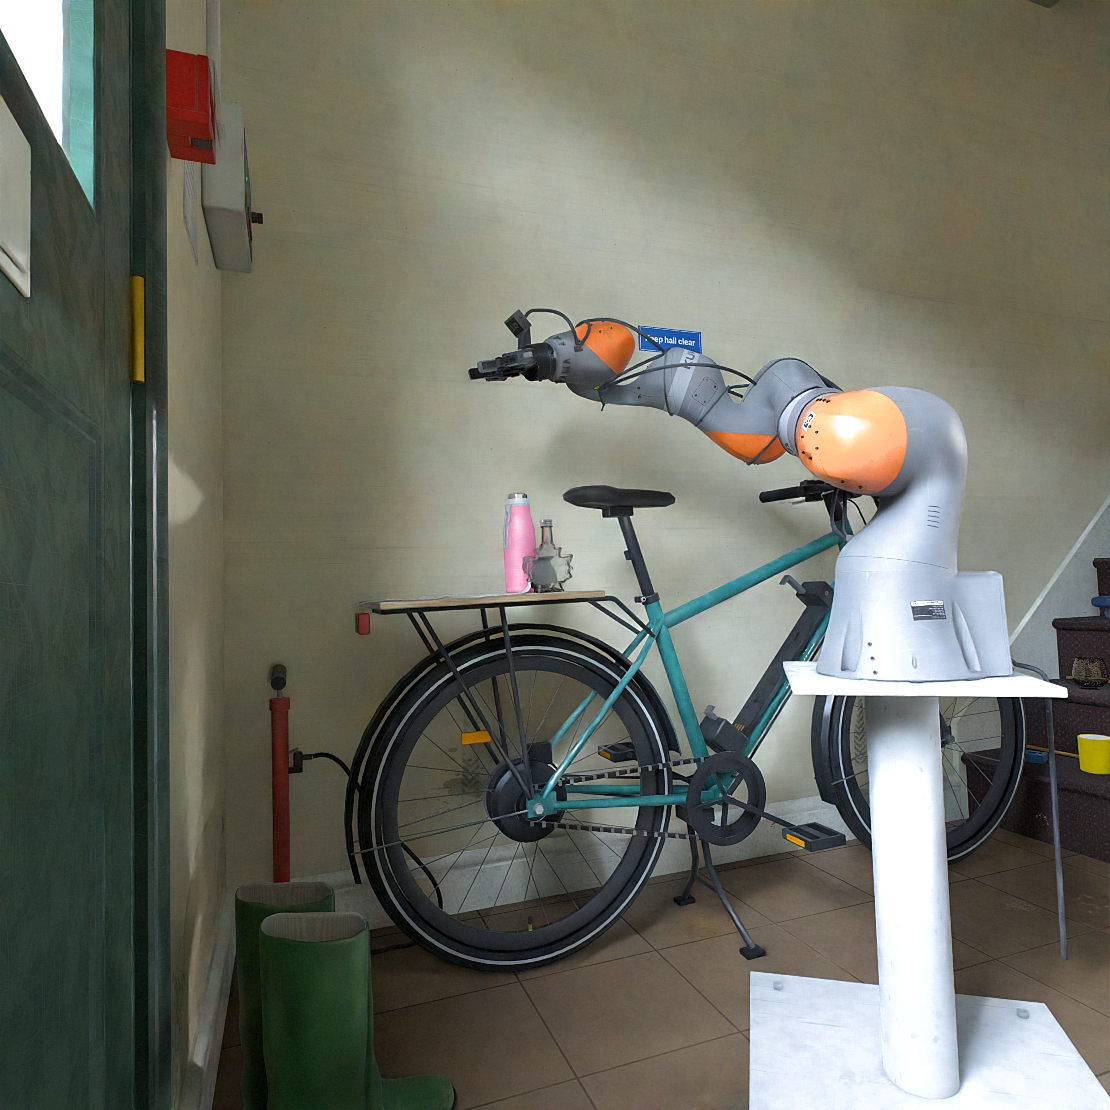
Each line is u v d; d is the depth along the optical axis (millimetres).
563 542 1866
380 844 1340
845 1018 1227
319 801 1627
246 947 919
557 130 1925
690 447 2014
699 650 1988
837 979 1371
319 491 1664
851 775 1705
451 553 1763
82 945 519
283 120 1682
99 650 559
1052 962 1408
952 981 1053
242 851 1567
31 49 476
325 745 1638
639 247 1992
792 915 1640
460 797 1738
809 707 2104
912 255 2342
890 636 1023
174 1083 862
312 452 1664
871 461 1047
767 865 1934
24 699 413
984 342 2434
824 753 1697
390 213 1757
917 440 1041
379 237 1745
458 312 1803
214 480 1417
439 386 1776
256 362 1632
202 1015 1085
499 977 1414
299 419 1658
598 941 1546
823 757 1698
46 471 455
